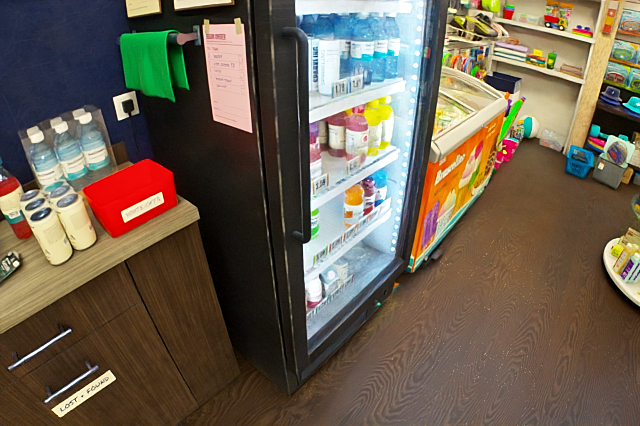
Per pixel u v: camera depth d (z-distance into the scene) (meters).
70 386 0.676
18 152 0.787
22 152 0.797
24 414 0.628
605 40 2.579
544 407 1.222
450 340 1.561
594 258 1.996
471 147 1.835
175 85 0.781
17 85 0.719
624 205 2.565
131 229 0.763
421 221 1.636
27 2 0.654
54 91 0.808
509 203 2.551
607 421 1.115
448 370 1.428
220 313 1.092
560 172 3.042
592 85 2.866
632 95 2.791
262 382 1.397
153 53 0.706
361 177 1.162
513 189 2.733
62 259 0.650
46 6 0.692
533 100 3.625
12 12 0.638
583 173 2.914
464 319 1.660
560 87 3.329
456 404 1.290
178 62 0.716
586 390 1.252
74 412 0.748
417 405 1.300
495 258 2.031
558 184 2.835
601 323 1.554
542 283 1.838
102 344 0.770
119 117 1.008
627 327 1.507
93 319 0.729
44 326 0.626
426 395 1.336
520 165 3.123
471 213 2.433
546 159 3.278
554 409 1.206
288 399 1.335
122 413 0.892
